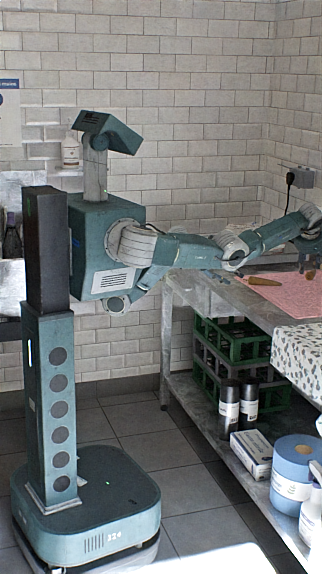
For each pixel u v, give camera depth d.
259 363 2.770
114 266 1.889
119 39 2.867
